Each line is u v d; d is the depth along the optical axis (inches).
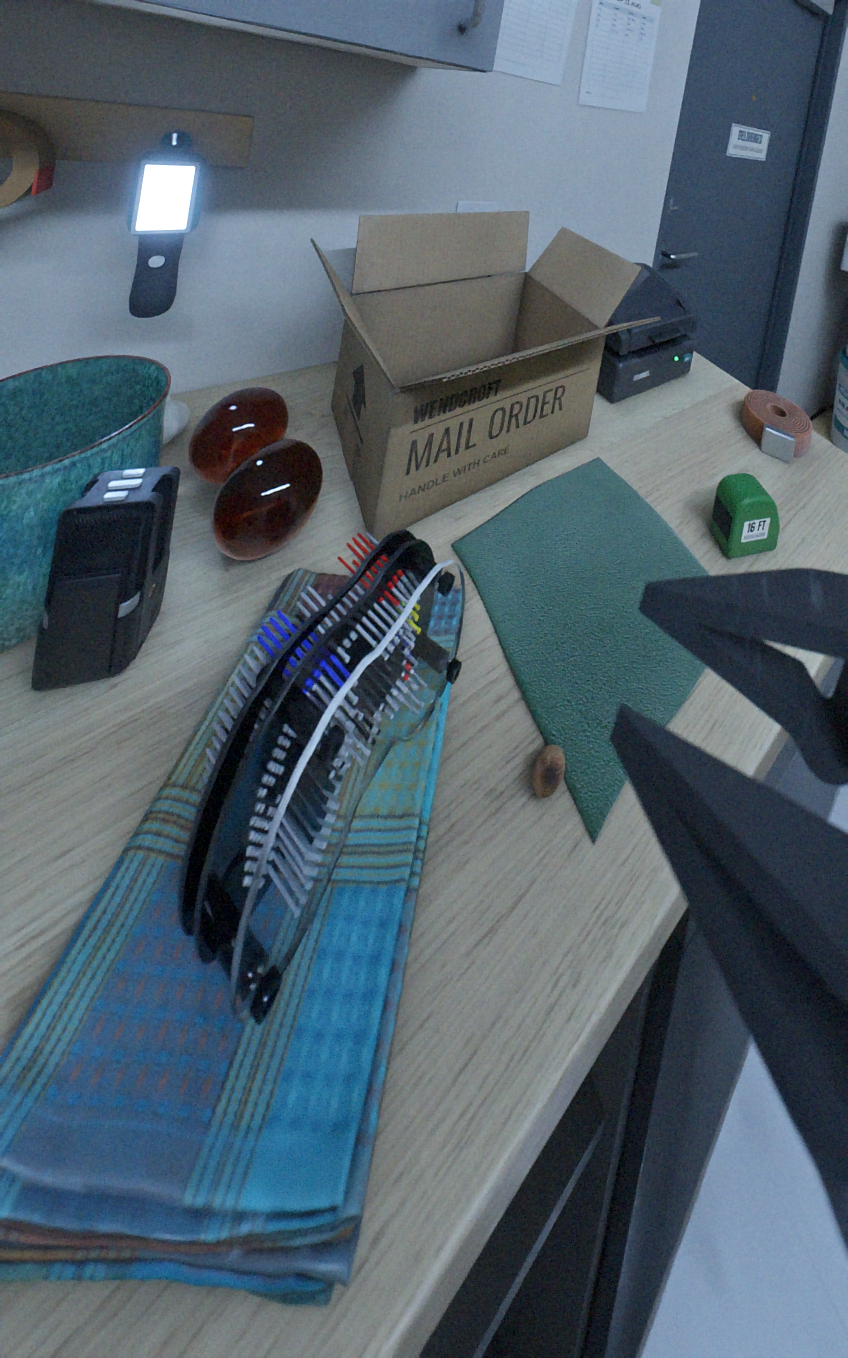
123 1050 7.59
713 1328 6.70
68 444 16.65
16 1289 6.25
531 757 12.17
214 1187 6.73
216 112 21.95
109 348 20.88
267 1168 6.91
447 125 29.82
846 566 19.42
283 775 9.25
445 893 9.89
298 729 8.81
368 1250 6.78
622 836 11.10
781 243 69.65
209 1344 6.15
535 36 33.08
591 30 36.35
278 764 9.19
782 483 23.54
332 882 9.58
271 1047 7.82
